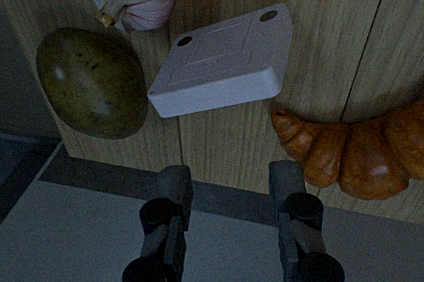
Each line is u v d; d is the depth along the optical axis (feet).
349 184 0.983
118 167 5.727
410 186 1.172
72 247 4.898
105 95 0.932
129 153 1.401
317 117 1.071
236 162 1.290
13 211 5.286
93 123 0.961
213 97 0.778
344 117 1.049
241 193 5.352
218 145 1.252
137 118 1.018
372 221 5.216
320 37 0.904
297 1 0.858
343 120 1.057
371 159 0.927
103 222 5.118
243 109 1.116
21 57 5.284
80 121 0.957
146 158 1.398
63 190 5.486
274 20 0.819
